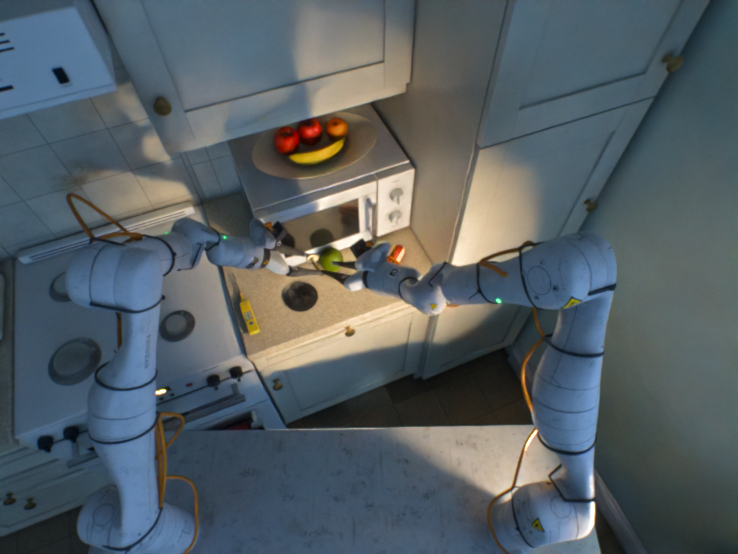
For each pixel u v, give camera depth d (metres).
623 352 1.442
